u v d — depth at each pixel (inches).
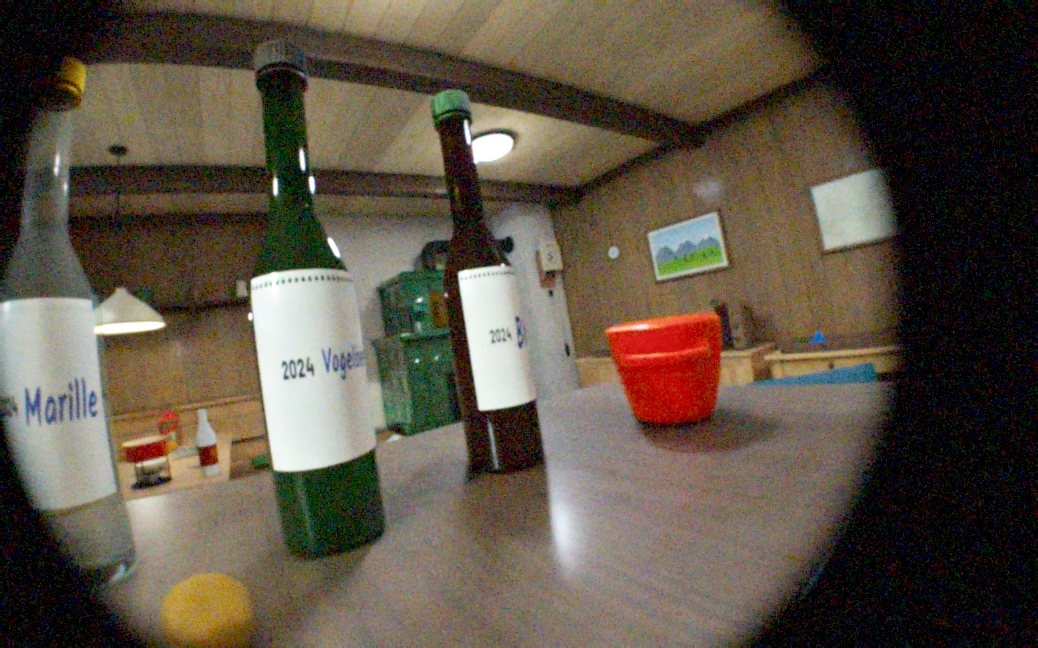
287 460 7.27
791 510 5.77
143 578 6.54
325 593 5.94
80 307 6.70
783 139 93.85
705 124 110.93
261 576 6.60
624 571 5.40
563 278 170.88
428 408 124.74
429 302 134.73
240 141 87.71
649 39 71.40
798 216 93.57
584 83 85.35
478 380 10.54
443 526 7.88
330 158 104.02
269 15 54.40
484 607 5.17
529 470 10.31
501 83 76.08
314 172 108.29
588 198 154.90
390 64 64.70
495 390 10.40
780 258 98.83
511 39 68.52
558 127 105.17
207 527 9.01
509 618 4.86
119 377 108.59
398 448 14.50
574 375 167.13
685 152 118.86
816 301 91.85
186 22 49.77
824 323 90.49
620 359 12.63
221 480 59.91
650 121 99.98
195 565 7.10
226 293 126.28
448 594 5.59
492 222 179.94
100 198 98.78
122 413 107.64
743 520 5.94
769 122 96.20
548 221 172.09
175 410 113.17
